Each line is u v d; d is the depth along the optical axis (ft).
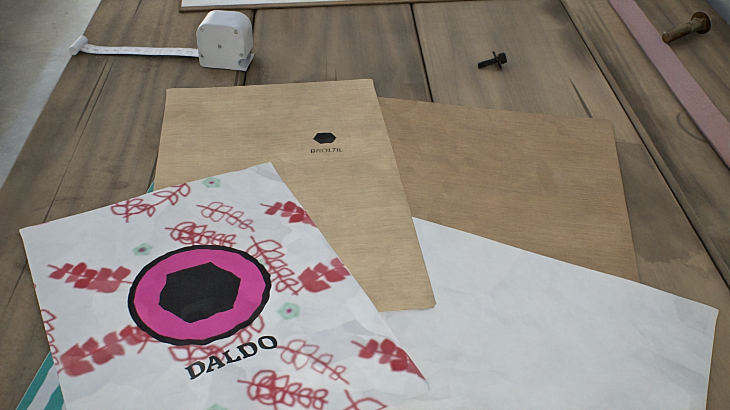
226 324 1.472
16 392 1.357
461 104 2.161
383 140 1.980
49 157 1.914
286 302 1.517
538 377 1.399
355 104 2.122
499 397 1.360
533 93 2.219
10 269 1.599
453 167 1.906
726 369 1.437
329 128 2.024
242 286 1.553
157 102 2.130
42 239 1.660
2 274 1.587
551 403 1.353
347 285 1.556
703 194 1.860
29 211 1.748
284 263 1.608
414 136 2.013
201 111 2.088
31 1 9.310
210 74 2.260
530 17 2.620
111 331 1.454
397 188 1.823
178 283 1.556
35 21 8.889
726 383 1.411
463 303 1.538
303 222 1.713
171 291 1.538
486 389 1.373
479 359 1.427
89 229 1.689
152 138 1.991
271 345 1.432
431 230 1.711
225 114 2.079
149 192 1.799
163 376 1.380
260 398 1.338
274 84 2.211
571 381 1.393
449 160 1.930
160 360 1.407
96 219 1.717
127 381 1.369
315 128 2.024
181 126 2.020
